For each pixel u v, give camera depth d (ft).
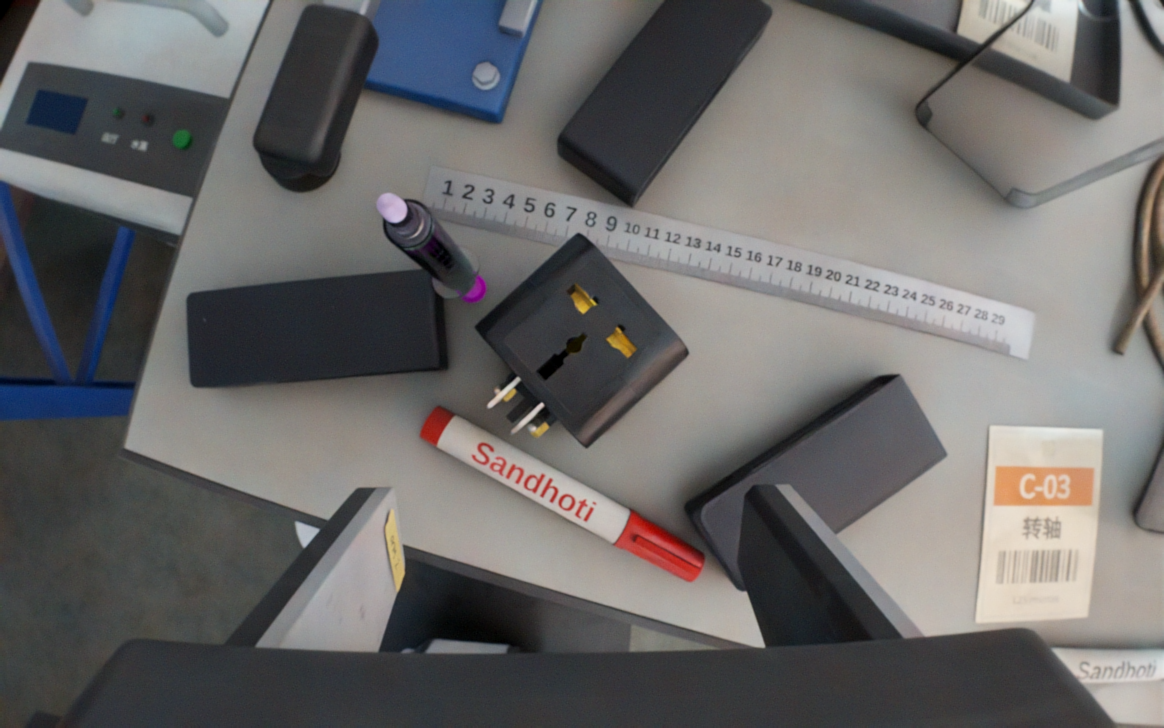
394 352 0.838
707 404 0.913
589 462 0.909
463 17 0.882
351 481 0.904
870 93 0.927
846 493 0.841
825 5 0.911
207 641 3.409
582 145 0.849
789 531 0.319
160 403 0.903
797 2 0.930
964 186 0.926
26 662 3.385
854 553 0.911
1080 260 0.926
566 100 0.921
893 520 0.913
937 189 0.925
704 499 0.863
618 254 0.913
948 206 0.925
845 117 0.926
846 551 0.296
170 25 1.511
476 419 0.908
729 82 0.925
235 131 0.914
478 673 0.165
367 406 0.907
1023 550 0.911
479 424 0.908
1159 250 0.912
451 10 0.882
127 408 3.057
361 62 0.662
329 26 0.641
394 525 0.375
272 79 0.916
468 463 0.866
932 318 0.917
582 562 0.906
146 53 1.508
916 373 0.918
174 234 1.832
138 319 3.447
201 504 3.428
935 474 0.915
